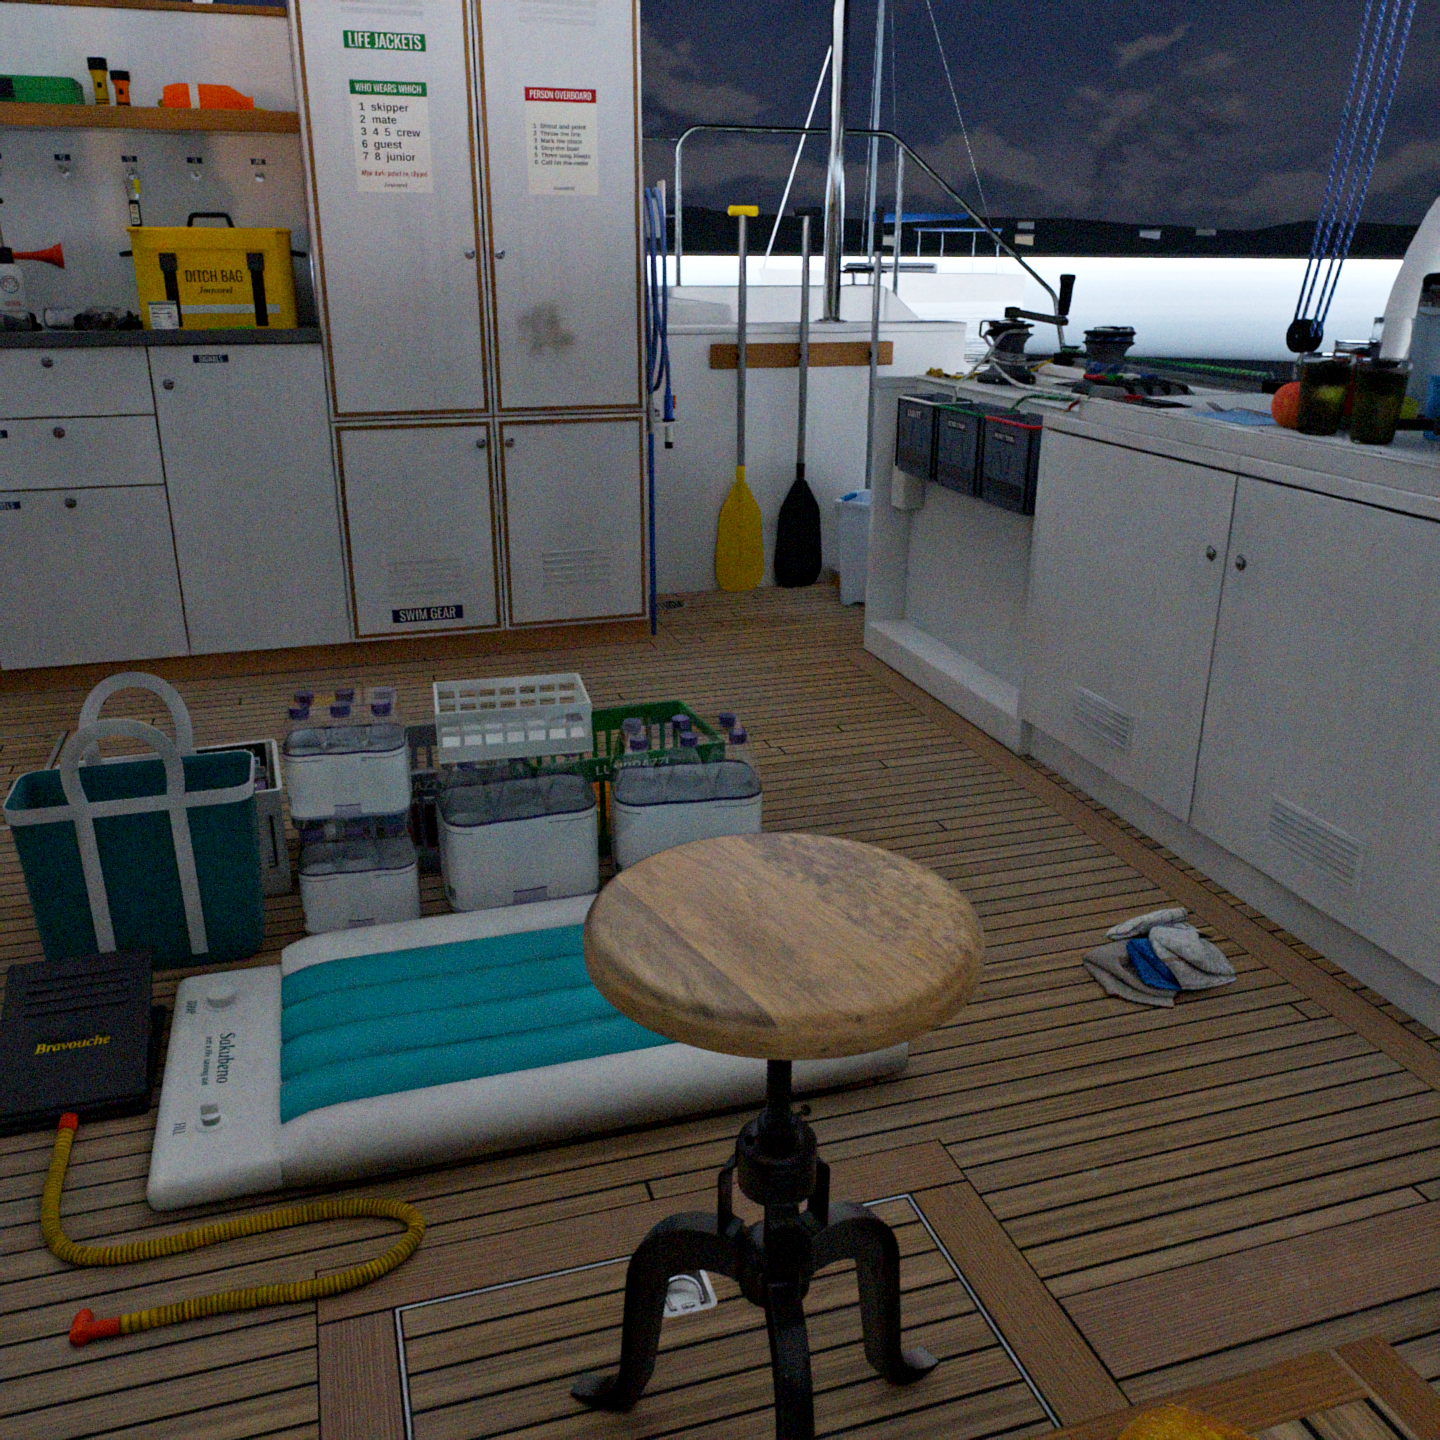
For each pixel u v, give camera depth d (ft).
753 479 14.563
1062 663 9.256
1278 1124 5.780
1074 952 7.197
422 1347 4.581
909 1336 4.639
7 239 11.587
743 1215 5.219
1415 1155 5.583
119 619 11.306
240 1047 6.022
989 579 10.948
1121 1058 6.250
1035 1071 6.148
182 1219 5.180
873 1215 4.057
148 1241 4.978
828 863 3.731
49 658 11.236
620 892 3.556
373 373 11.275
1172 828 8.368
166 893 6.784
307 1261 4.969
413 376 11.384
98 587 11.168
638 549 12.539
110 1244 5.047
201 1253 5.005
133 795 7.065
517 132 10.990
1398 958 6.516
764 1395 4.396
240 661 11.836
